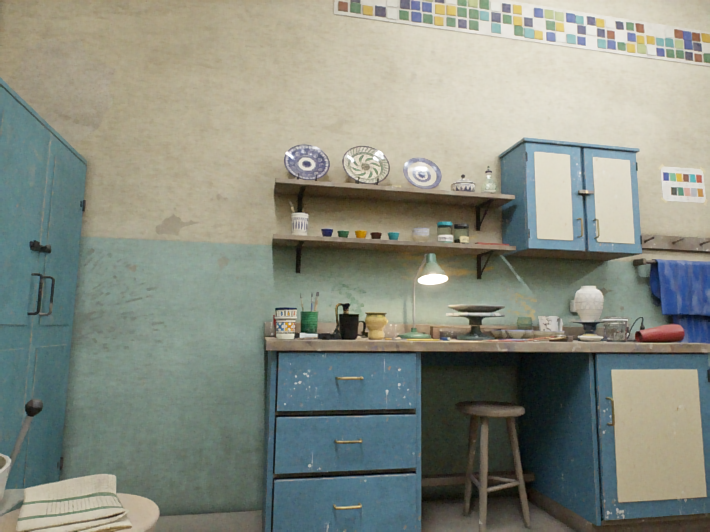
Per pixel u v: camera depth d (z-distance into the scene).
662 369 2.036
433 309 2.505
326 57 2.565
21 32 2.280
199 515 2.149
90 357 2.164
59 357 2.012
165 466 2.169
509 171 2.584
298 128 2.487
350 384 1.774
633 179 2.540
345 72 2.576
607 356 1.994
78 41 2.325
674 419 2.014
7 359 1.594
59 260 1.974
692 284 2.741
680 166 2.926
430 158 2.611
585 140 2.817
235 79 2.454
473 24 2.754
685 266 2.727
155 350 2.220
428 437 2.418
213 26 2.465
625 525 1.969
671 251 2.839
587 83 2.868
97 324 2.186
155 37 2.401
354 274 2.446
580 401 2.039
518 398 2.537
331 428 1.742
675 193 2.894
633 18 2.994
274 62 2.505
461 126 2.671
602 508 1.920
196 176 2.357
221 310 2.299
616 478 1.935
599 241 2.450
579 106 2.837
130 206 2.280
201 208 2.343
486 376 2.517
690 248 2.841
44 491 0.961
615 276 2.740
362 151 2.451
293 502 1.686
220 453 2.221
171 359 2.229
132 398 2.177
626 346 2.003
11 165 1.571
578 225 2.442
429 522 2.107
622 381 1.988
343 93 2.559
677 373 2.044
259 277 2.352
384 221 2.516
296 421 1.721
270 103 2.474
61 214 1.976
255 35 2.503
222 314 2.297
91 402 2.143
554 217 2.417
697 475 2.003
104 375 2.166
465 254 2.574
